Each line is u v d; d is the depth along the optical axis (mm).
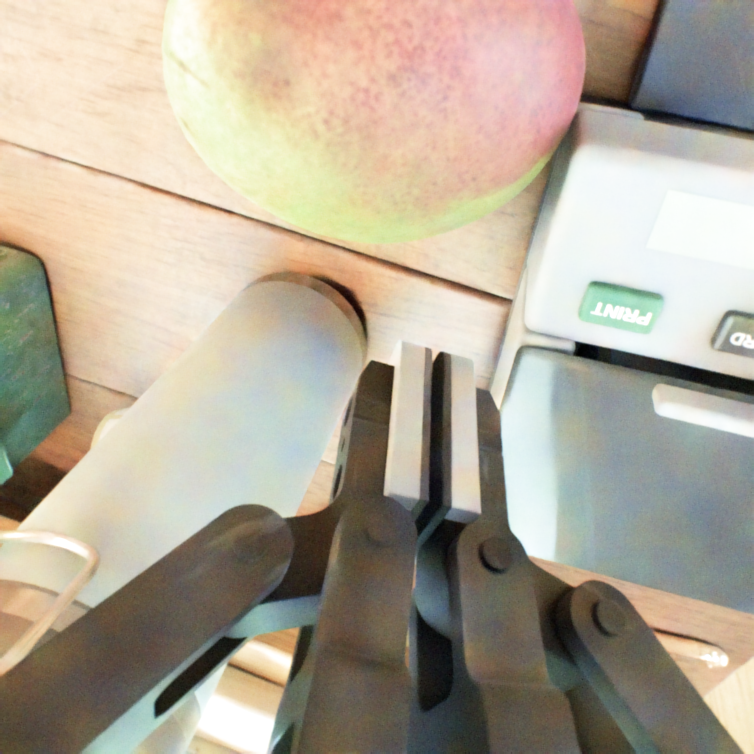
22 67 287
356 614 78
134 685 66
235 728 468
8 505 507
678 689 84
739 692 531
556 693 75
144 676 67
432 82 149
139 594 72
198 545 78
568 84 169
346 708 66
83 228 332
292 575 84
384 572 83
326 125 152
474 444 104
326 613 77
